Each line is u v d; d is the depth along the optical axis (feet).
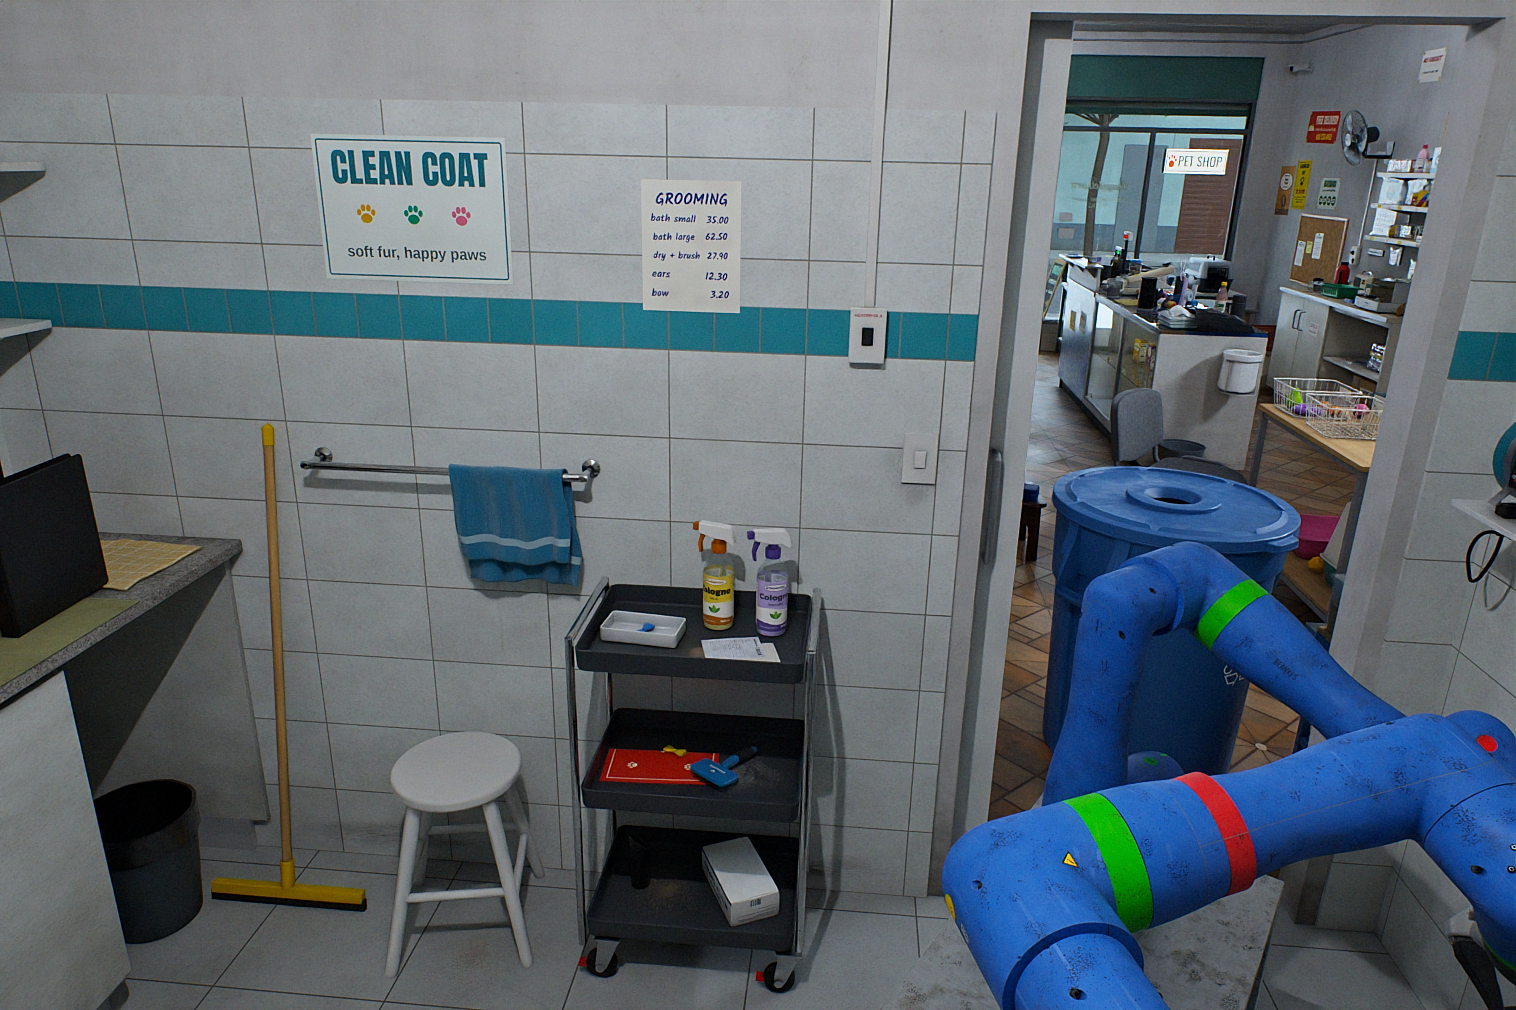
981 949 2.750
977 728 8.434
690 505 7.524
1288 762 3.123
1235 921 5.588
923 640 7.707
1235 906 5.702
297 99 6.838
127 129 7.003
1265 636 4.767
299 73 6.814
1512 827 2.835
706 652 6.939
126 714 8.493
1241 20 6.470
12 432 7.827
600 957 7.469
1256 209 31.440
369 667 8.219
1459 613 7.267
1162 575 4.882
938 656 7.739
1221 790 3.002
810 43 6.477
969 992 5.069
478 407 7.425
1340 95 27.383
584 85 6.678
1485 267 6.517
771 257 6.895
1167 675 9.366
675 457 7.414
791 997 7.422
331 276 7.204
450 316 7.225
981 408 7.132
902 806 8.194
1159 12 6.246
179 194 7.117
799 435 7.278
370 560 7.907
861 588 7.615
